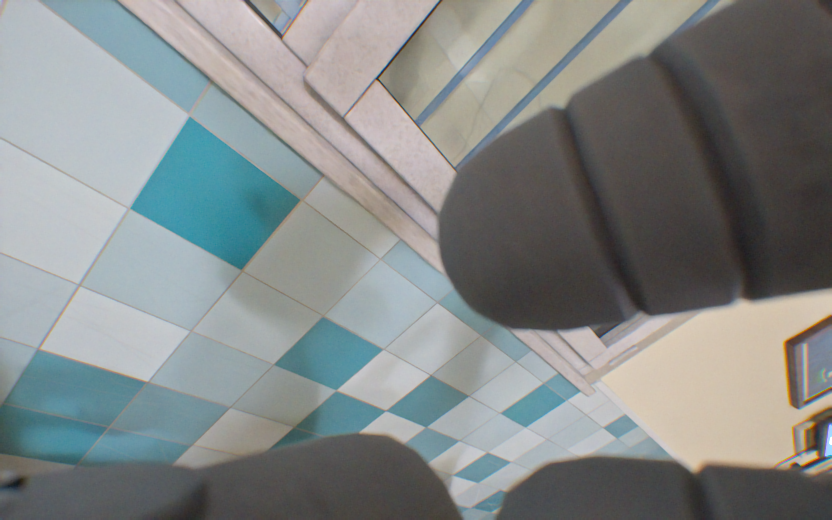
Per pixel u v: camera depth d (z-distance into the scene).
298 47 0.346
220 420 0.620
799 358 0.983
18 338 0.439
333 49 0.336
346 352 0.588
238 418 0.628
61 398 0.511
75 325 0.446
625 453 1.196
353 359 0.602
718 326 0.816
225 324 0.498
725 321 0.810
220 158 0.368
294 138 0.359
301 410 0.655
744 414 1.230
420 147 0.411
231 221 0.411
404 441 0.810
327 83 0.352
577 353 0.794
